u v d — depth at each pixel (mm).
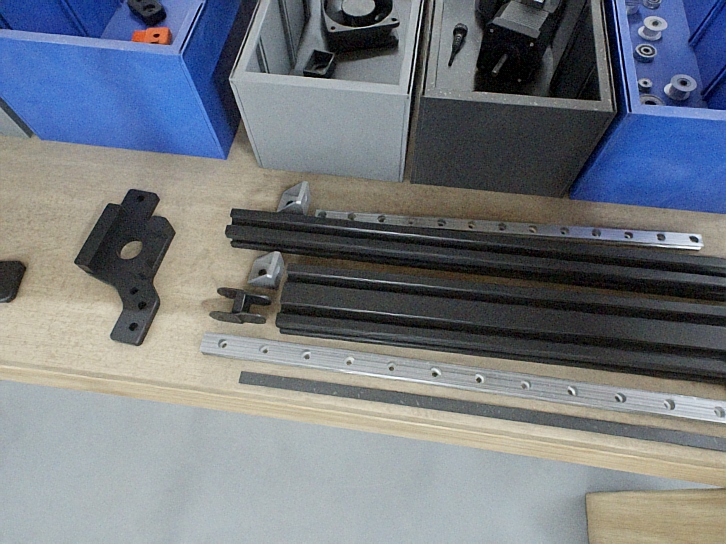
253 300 284
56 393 568
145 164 342
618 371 264
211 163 342
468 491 510
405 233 288
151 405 559
